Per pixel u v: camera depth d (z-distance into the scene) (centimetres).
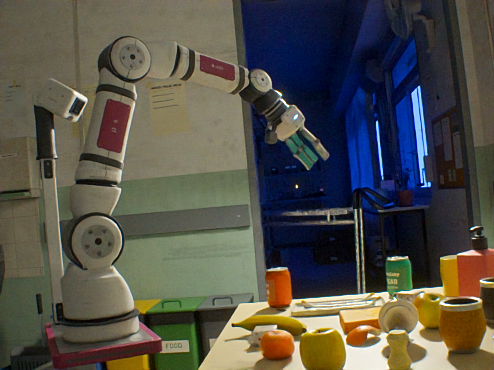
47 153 126.1
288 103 1113.4
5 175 300.0
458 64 284.2
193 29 301.4
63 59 309.7
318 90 1099.5
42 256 308.1
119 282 108.3
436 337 97.6
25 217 309.7
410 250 532.7
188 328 260.5
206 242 297.7
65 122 308.6
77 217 109.8
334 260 786.7
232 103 297.9
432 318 101.9
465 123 283.2
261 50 765.8
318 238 878.3
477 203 281.5
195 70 125.7
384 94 604.7
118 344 102.1
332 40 744.0
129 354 101.4
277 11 607.9
